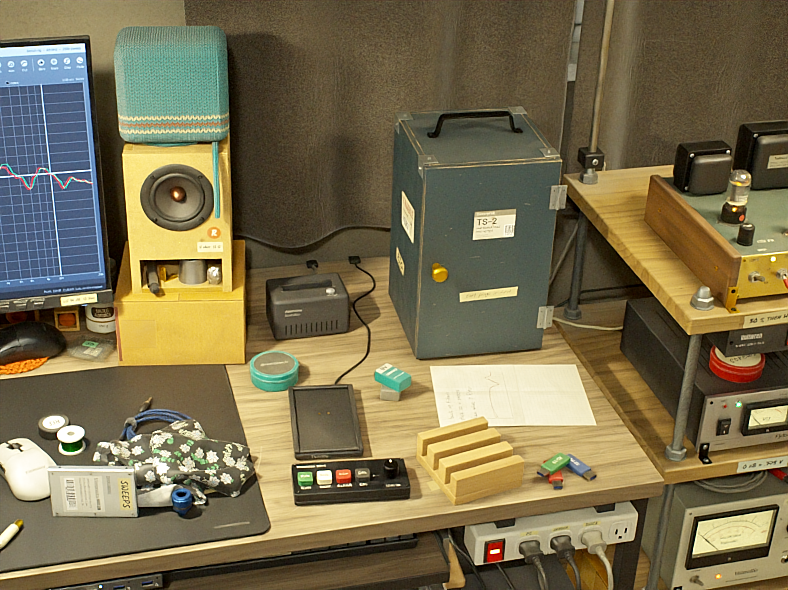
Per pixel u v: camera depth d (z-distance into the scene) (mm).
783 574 1963
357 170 2015
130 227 1743
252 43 1853
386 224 2061
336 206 2025
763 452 1810
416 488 1621
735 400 1760
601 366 1985
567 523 1646
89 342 1854
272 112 1893
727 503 1857
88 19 1836
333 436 1689
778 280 1680
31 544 1504
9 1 1795
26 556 1486
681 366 1817
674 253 1797
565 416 1763
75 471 1513
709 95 2096
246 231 2017
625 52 2027
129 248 1907
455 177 1730
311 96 1892
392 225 1955
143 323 1797
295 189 1948
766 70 2125
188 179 1712
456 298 1826
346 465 1625
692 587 1924
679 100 2109
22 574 1465
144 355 1824
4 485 1594
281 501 1591
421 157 1740
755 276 1659
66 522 1539
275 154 1924
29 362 1827
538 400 1793
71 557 1487
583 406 1786
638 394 1923
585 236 2036
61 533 1522
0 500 1569
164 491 1546
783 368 1820
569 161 2077
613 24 1974
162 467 1566
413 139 1793
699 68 2075
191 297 1792
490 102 2037
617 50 2003
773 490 1889
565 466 1670
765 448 1818
